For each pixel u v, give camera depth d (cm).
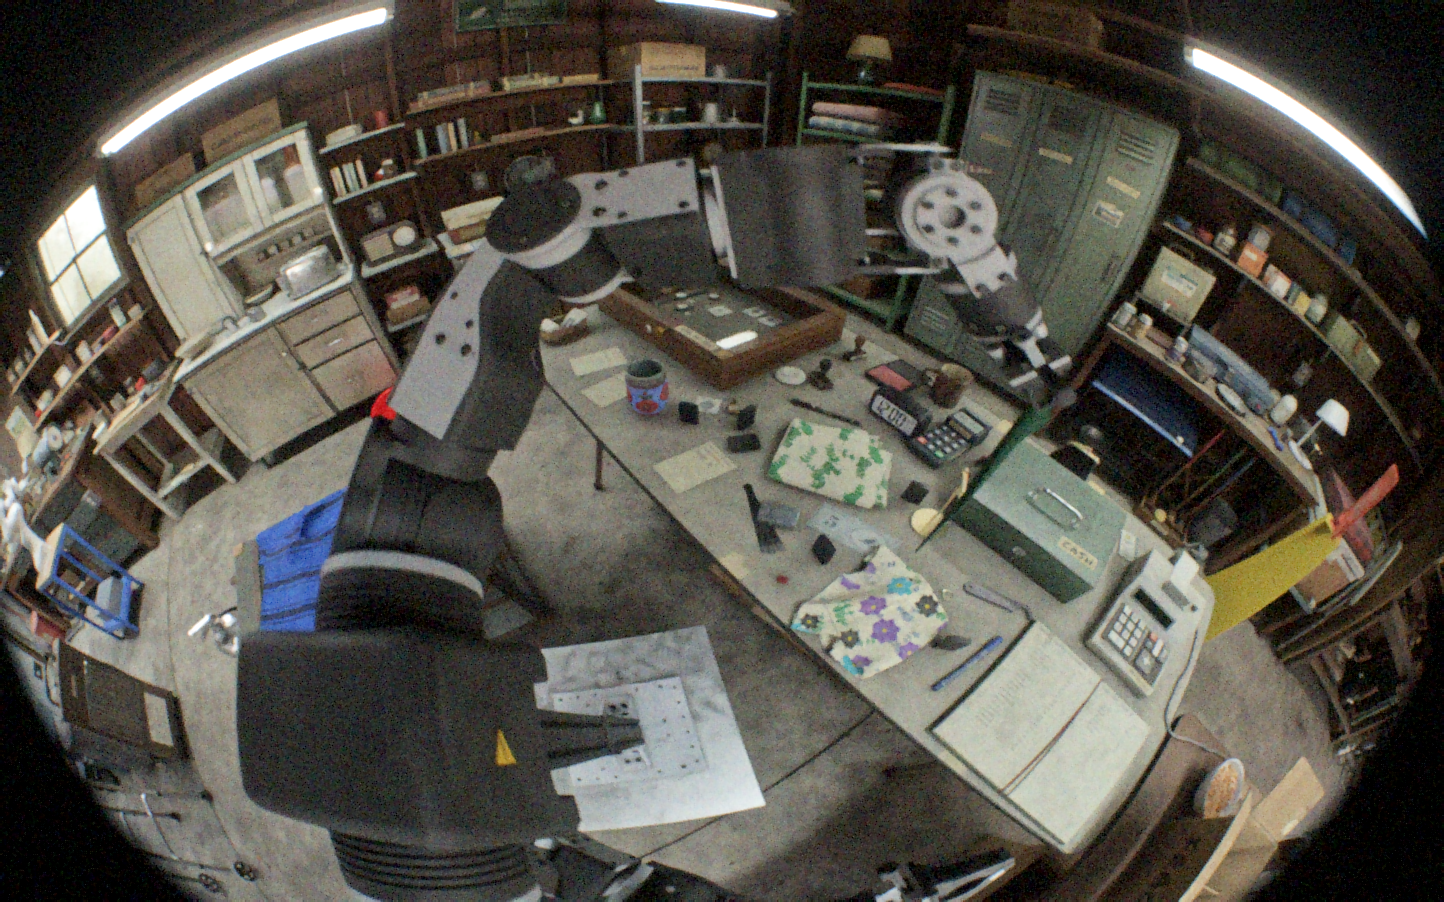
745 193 18.9
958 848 70.8
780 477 78.2
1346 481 68.1
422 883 6.7
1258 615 103.6
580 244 21.0
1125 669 47.5
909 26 132.2
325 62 74.6
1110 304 156.2
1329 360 65.2
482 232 176.5
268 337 126.8
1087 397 211.0
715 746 67.3
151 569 105.3
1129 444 191.9
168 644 82.1
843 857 74.0
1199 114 54.2
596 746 40.4
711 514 74.5
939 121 169.4
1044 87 91.4
